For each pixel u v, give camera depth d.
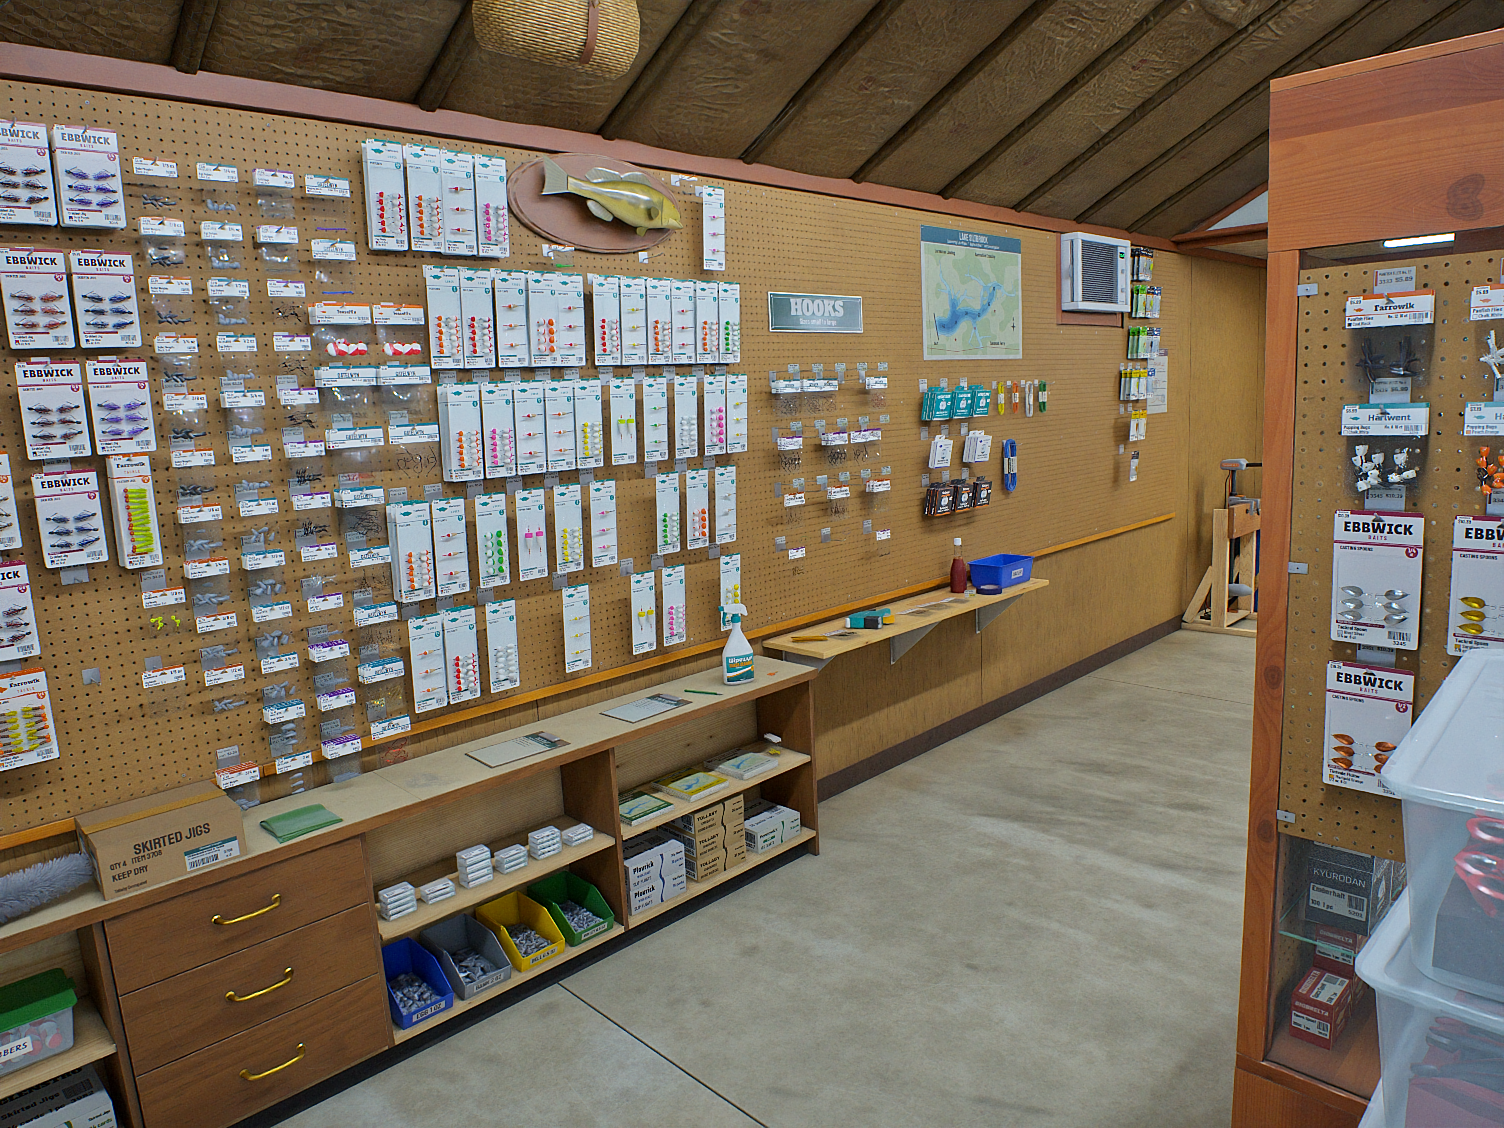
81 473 2.040
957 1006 2.620
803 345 3.668
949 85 3.409
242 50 2.190
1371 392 1.394
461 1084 2.402
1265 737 1.576
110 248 2.109
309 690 2.499
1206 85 4.079
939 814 3.823
